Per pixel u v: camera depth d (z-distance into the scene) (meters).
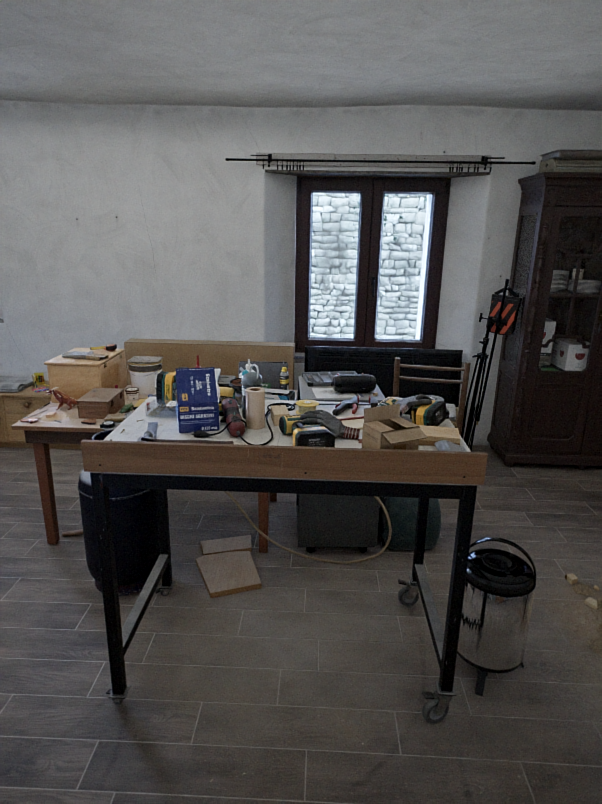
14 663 2.204
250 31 2.415
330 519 2.894
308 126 3.900
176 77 3.147
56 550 2.970
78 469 3.964
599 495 3.713
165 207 4.101
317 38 2.503
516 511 3.476
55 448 4.326
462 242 4.216
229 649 2.291
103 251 4.215
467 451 1.810
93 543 2.516
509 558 2.100
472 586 2.029
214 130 3.931
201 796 1.703
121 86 3.402
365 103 3.783
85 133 3.975
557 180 3.502
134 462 1.715
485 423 4.503
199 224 4.130
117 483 1.734
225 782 1.745
